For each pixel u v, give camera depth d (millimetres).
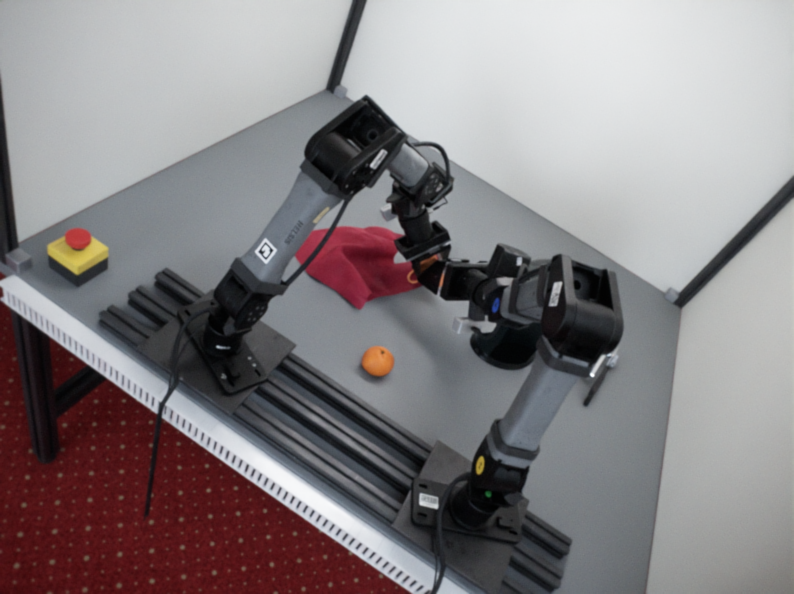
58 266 988
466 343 1252
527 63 1527
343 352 1114
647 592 986
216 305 937
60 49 862
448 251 1183
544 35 1473
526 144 1644
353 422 1016
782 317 1115
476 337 1245
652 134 1487
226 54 1242
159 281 1043
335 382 1022
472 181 1731
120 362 936
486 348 1222
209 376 933
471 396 1155
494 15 1499
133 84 1045
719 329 1352
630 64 1423
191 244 1161
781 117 1342
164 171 1278
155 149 1214
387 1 1597
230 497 1577
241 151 1427
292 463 923
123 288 1031
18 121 869
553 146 1614
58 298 970
